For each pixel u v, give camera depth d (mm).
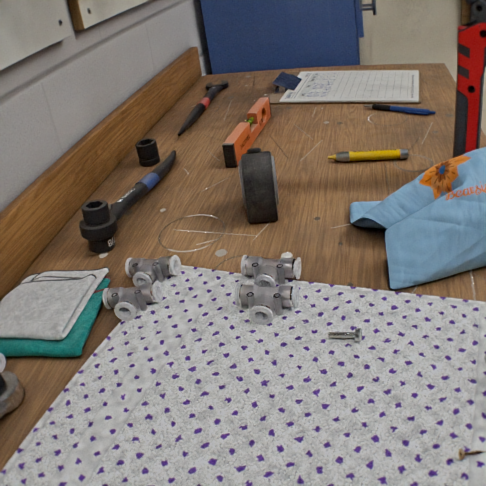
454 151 659
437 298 474
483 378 384
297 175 741
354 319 468
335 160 768
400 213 555
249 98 1081
